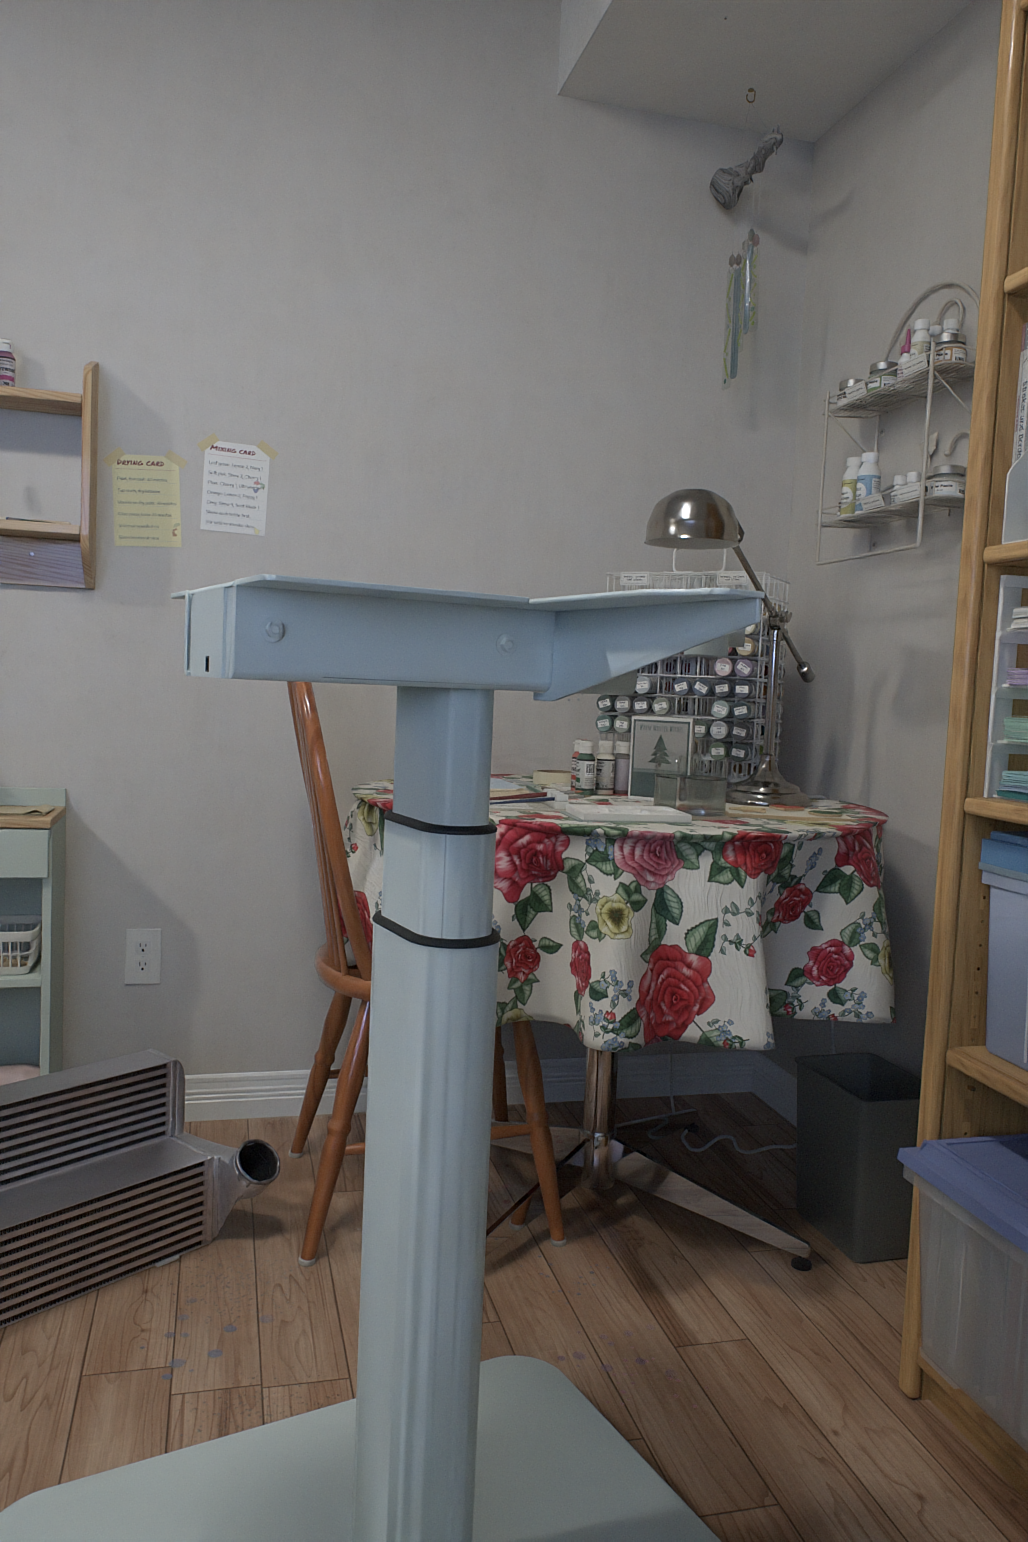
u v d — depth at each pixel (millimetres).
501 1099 2242
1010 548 1366
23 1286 1594
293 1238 1866
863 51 2145
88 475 2079
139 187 2165
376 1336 1009
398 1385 970
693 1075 2615
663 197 2429
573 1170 1998
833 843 1674
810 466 2486
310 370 2275
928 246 2083
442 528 2370
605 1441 1334
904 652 2125
